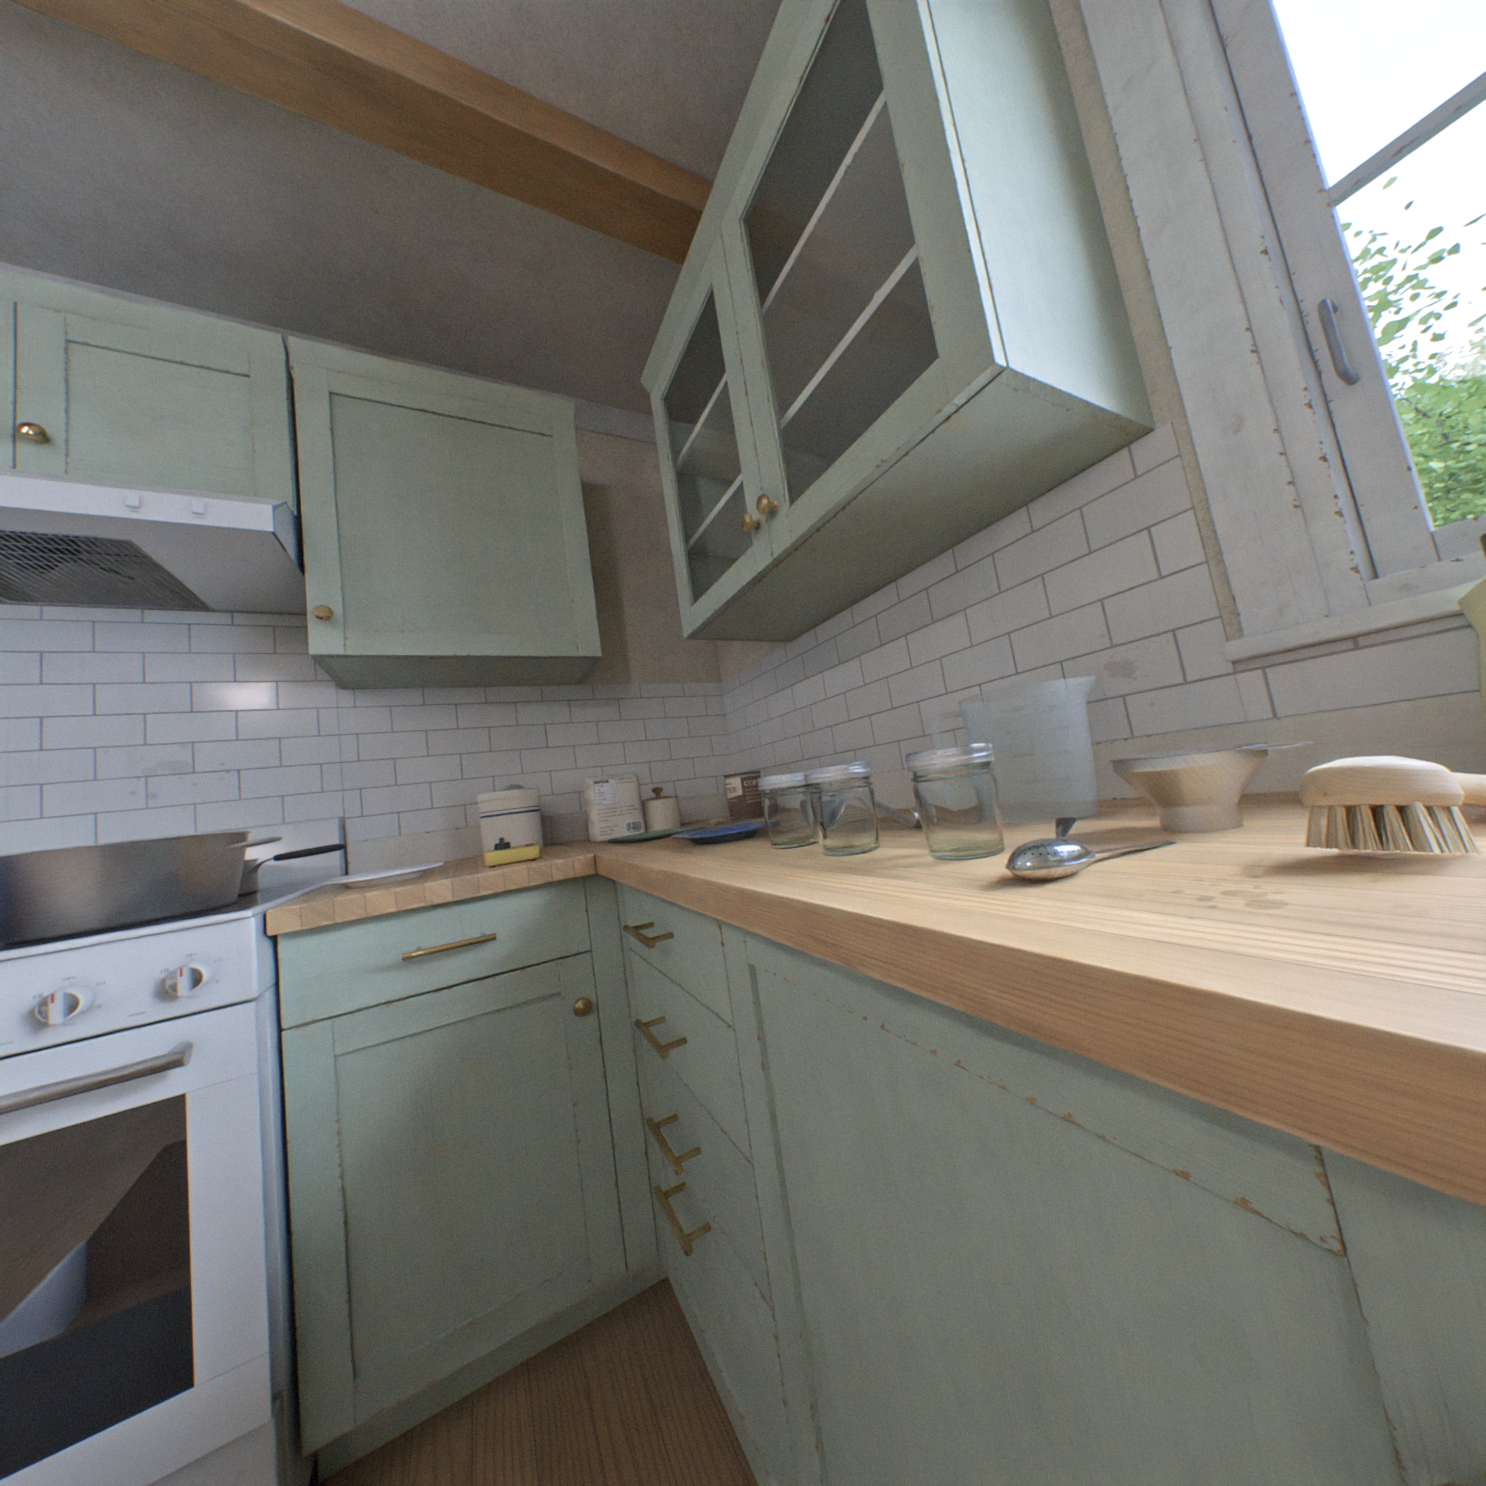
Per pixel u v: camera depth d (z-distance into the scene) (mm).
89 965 675
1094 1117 244
